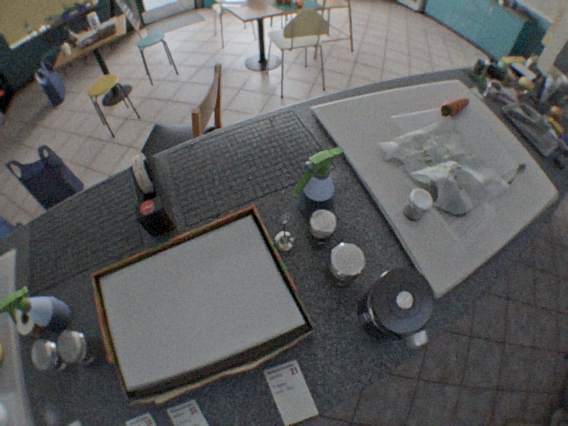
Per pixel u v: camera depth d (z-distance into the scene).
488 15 2.578
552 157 0.822
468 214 0.663
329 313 0.568
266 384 0.495
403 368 1.226
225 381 0.496
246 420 0.455
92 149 2.035
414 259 0.608
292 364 0.514
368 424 1.086
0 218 1.260
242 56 2.652
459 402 1.086
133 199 0.699
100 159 1.968
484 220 0.652
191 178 0.748
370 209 0.694
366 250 0.639
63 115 2.353
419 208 0.600
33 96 2.722
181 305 0.531
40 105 2.552
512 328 1.259
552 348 1.137
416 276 0.472
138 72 2.628
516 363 1.141
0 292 0.546
